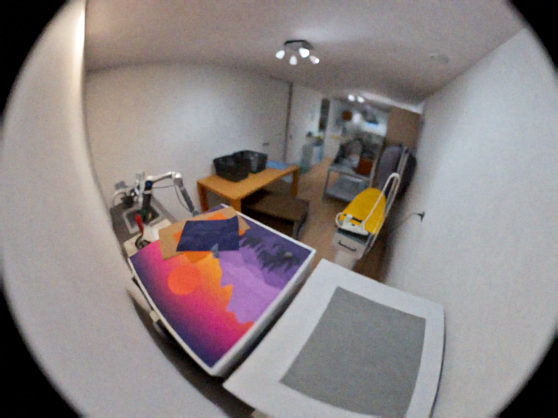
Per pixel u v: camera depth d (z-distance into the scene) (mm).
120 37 396
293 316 453
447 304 464
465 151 685
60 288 62
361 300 504
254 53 1508
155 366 184
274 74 2745
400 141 2801
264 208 2541
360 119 8093
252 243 713
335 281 577
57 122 130
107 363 62
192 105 1919
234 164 2944
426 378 208
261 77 2745
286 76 2879
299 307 482
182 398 142
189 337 337
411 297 494
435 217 1006
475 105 517
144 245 1028
